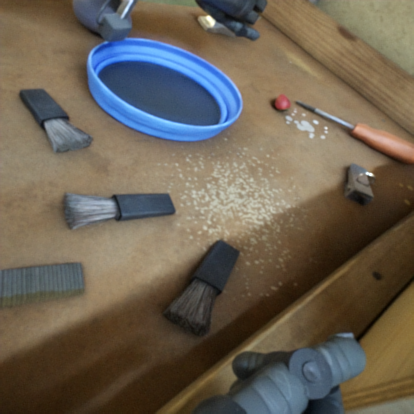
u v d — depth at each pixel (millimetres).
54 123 358
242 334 296
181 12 701
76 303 263
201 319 273
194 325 270
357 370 148
